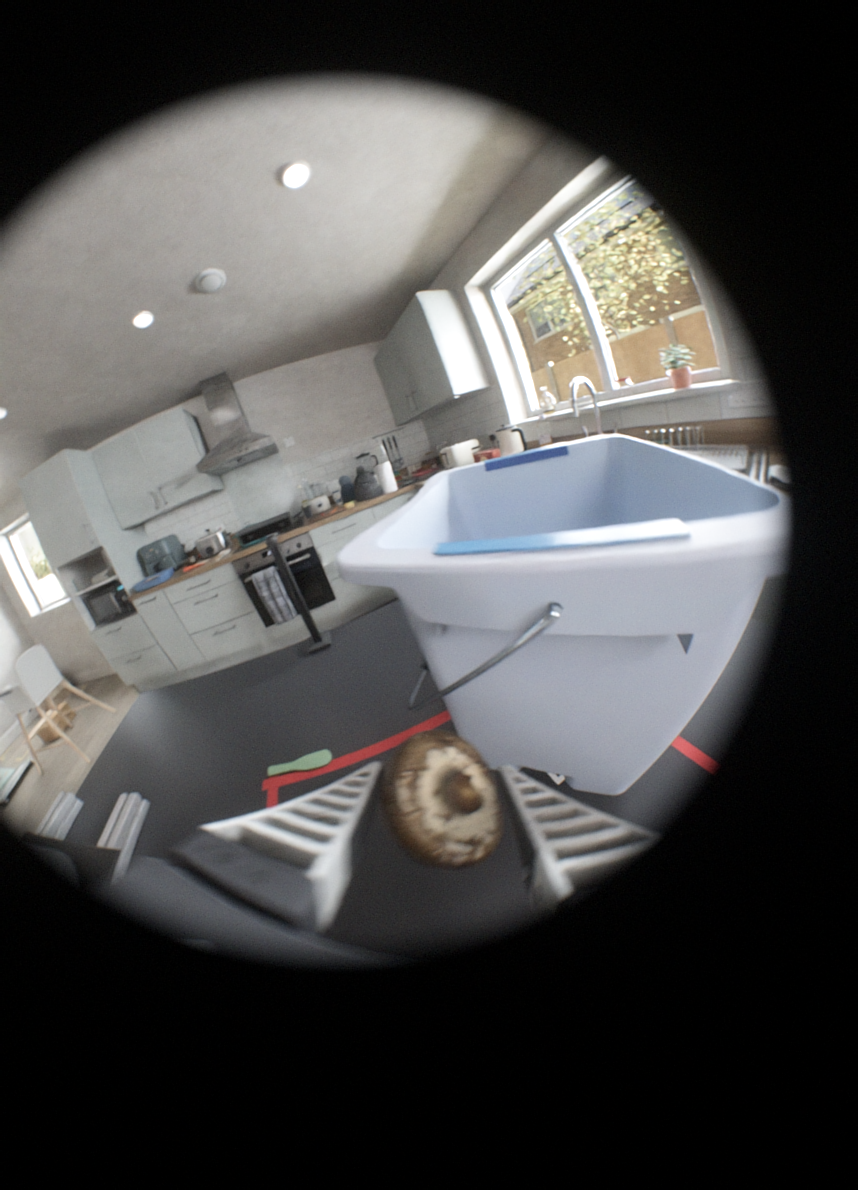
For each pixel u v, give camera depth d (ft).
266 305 3.867
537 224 2.069
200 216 1.735
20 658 3.097
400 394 6.351
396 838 0.192
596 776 0.399
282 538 5.358
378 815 0.669
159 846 0.583
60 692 5.640
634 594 0.211
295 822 0.172
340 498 6.471
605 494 0.806
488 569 0.335
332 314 4.867
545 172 1.315
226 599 5.392
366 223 2.559
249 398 6.571
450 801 0.200
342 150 1.361
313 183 1.747
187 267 2.384
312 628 1.861
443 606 0.409
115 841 0.507
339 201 2.090
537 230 2.199
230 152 1.112
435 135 1.180
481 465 1.126
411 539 0.764
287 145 1.197
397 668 1.406
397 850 0.525
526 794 0.182
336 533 5.636
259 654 5.975
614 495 0.773
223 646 5.550
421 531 0.830
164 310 2.940
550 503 0.974
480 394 4.889
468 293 3.851
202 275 2.610
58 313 1.878
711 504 0.257
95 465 5.090
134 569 5.468
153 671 5.298
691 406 1.471
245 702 1.494
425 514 0.886
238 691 1.620
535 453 0.947
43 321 1.817
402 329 4.940
